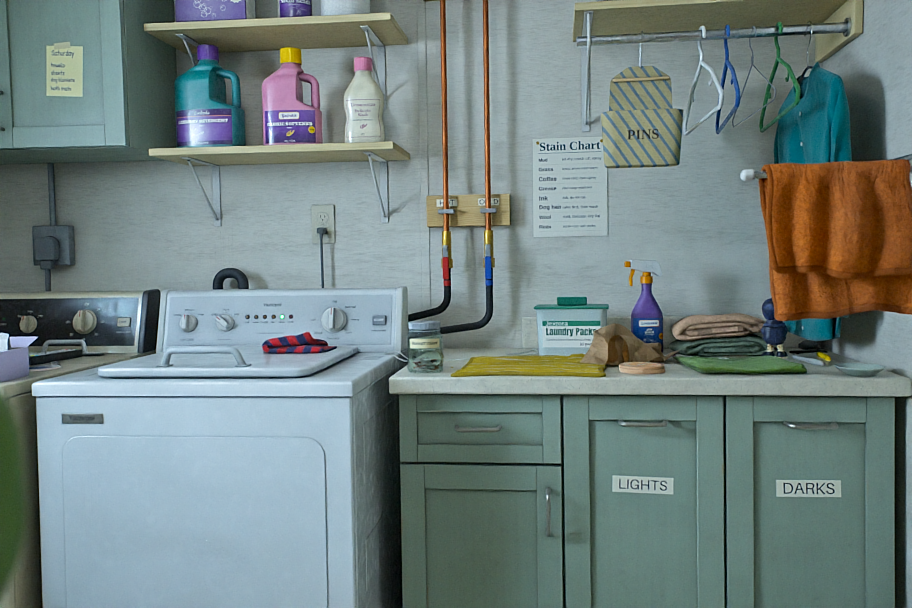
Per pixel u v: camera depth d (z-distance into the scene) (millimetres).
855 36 2059
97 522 1805
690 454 1850
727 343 2183
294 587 1759
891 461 1793
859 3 2024
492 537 1912
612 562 1883
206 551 1779
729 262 2389
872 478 1800
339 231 2520
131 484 1791
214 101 2340
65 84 2270
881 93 1917
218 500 1770
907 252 1471
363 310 2302
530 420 1889
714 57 2367
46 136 2276
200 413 1768
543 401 1875
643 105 2163
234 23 2261
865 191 1477
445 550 1927
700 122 2113
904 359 1801
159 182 2580
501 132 2448
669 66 2383
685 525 1859
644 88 2161
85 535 1809
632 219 2415
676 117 2090
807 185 1493
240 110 2368
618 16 2164
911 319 1764
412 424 1914
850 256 1478
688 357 2053
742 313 2391
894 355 1854
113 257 2609
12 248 2647
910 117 1763
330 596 1753
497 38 2436
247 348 2205
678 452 1853
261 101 2529
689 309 2408
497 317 2476
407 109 2477
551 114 2428
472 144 2460
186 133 2357
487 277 2382
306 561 1753
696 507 1854
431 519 1927
